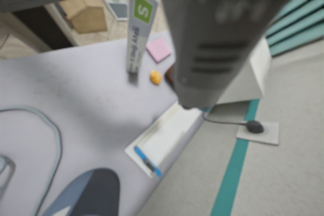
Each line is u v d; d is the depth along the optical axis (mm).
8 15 310
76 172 187
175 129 322
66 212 109
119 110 245
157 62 325
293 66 406
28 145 160
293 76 350
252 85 252
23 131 159
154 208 227
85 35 908
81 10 732
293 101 261
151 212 223
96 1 768
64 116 188
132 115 261
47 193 164
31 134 163
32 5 179
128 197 230
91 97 216
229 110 397
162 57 330
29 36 385
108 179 178
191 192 211
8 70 159
